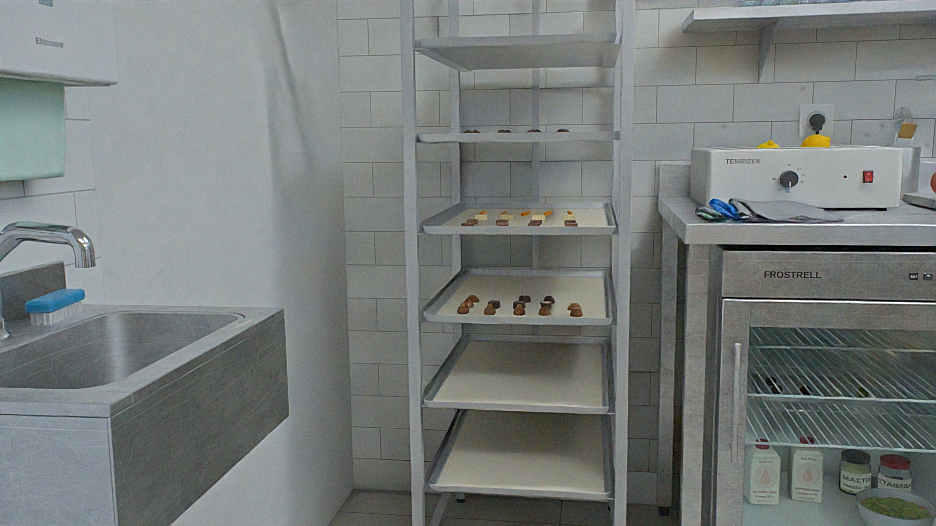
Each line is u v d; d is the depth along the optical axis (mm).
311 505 2160
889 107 2152
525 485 1829
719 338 1655
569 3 2227
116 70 1063
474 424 2217
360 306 2445
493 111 2300
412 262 1746
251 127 1756
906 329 1579
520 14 2250
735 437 1613
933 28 2110
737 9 1923
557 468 1920
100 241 1226
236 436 949
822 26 2107
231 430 936
